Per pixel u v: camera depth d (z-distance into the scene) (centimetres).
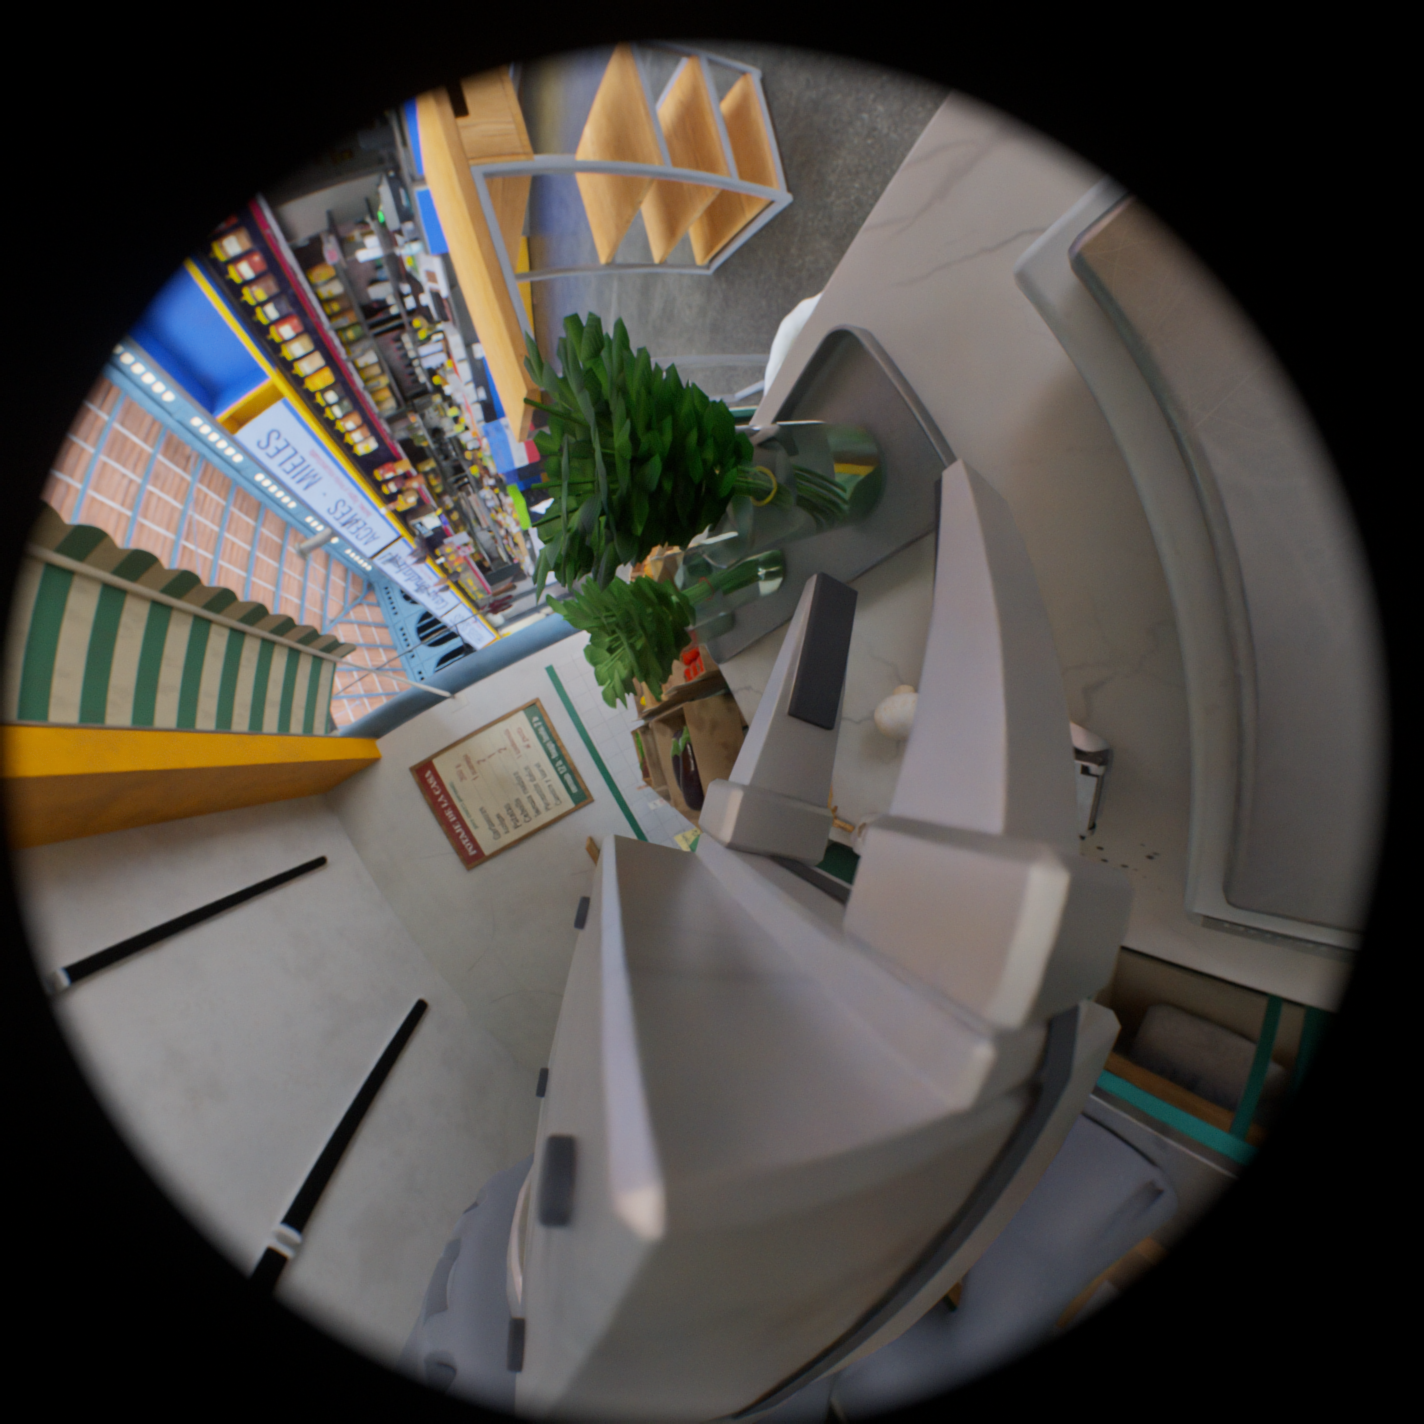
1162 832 11.7
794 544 29.7
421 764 156.5
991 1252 12.2
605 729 186.1
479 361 223.5
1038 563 13.7
